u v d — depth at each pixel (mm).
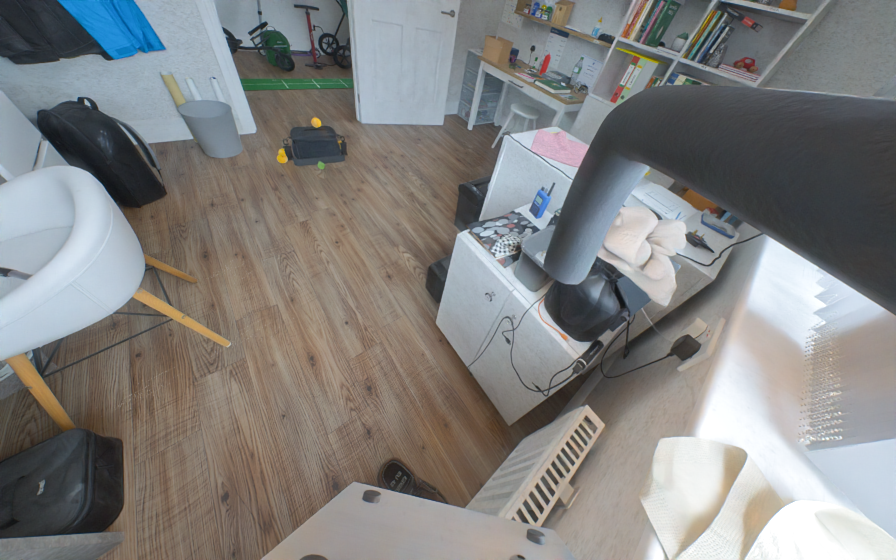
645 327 1000
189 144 1910
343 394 1064
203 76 1806
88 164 1262
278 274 1361
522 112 2546
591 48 2349
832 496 310
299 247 1499
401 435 1012
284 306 1256
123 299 741
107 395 921
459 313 1081
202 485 826
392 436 1004
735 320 485
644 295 648
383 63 2368
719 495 283
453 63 2907
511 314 814
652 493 282
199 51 1726
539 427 1125
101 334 1037
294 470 889
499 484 664
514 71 2450
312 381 1073
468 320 1041
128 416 897
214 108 1858
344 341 1203
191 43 1685
